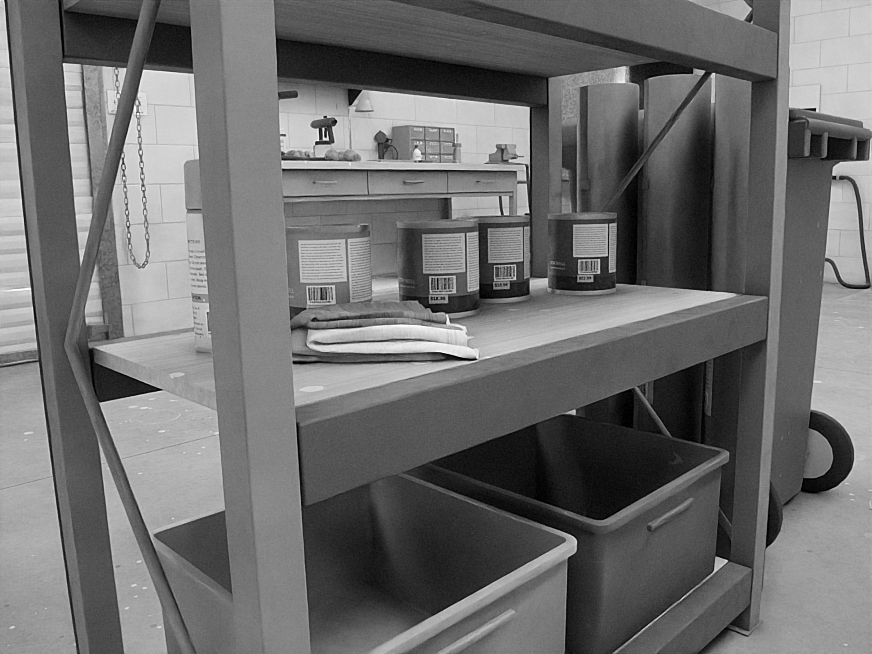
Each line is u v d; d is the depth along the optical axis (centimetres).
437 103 518.6
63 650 118.8
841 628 120.0
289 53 96.4
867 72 527.8
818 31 547.7
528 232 110.9
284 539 53.2
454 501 99.7
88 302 360.2
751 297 109.8
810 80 556.9
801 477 171.0
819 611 125.4
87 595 84.7
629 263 141.2
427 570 105.5
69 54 77.6
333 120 401.7
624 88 135.2
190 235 77.1
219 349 51.3
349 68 103.3
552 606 85.1
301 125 443.4
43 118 76.4
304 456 53.9
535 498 142.5
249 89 47.7
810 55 554.3
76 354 79.8
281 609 53.6
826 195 160.4
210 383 65.0
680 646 101.9
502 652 79.3
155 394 280.7
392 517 109.7
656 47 81.7
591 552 92.2
